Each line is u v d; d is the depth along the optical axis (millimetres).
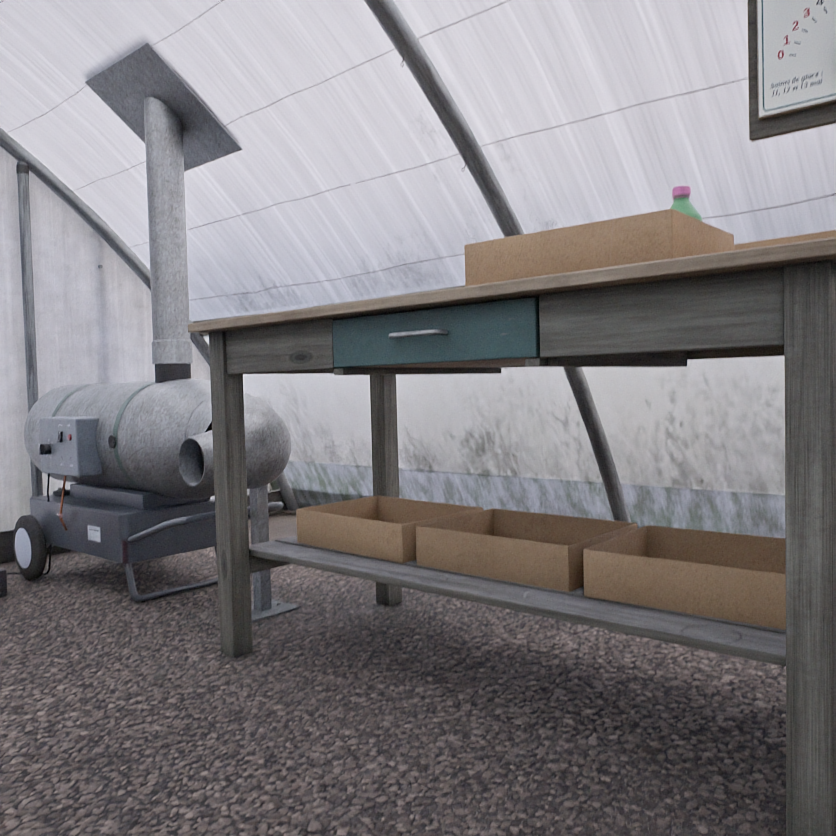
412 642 2039
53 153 3123
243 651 1973
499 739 1468
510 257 1379
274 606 2386
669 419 2535
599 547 1511
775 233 1942
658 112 1847
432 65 1991
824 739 1035
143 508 2559
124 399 2578
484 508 3343
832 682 1027
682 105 1805
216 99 2453
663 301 1166
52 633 2194
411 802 1253
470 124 2133
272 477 2291
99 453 2606
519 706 1616
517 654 1928
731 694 1647
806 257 986
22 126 3029
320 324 1686
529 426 2923
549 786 1291
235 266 3210
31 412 3009
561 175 2121
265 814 1228
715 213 1977
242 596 1970
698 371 2367
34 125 2988
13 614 2395
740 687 1682
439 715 1583
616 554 1422
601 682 1733
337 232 2741
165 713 1626
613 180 2053
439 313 1455
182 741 1494
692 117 1815
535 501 3133
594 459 2826
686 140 1869
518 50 1882
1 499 3139
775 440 2352
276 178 2661
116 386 2748
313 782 1325
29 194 3211
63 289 3319
